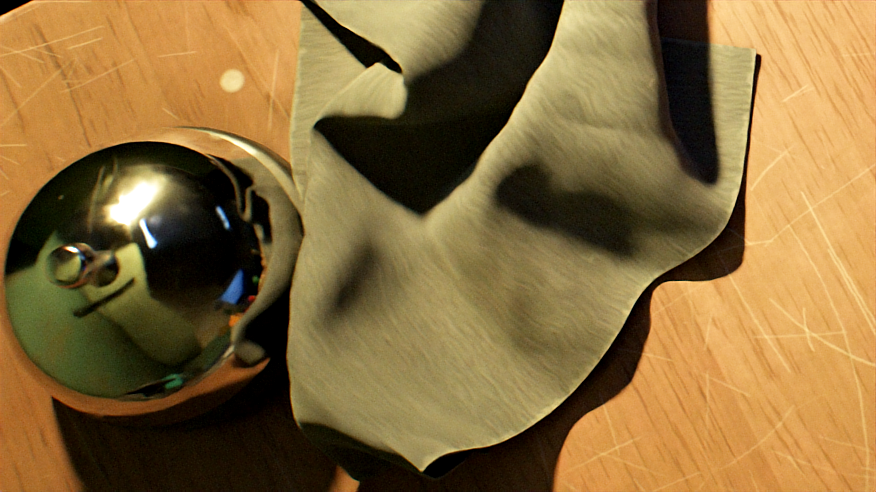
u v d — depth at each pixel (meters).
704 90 0.379
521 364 0.361
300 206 0.362
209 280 0.329
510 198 0.352
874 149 0.376
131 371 0.325
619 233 0.364
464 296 0.363
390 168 0.371
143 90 0.381
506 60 0.356
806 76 0.380
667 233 0.362
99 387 0.327
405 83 0.336
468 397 0.351
